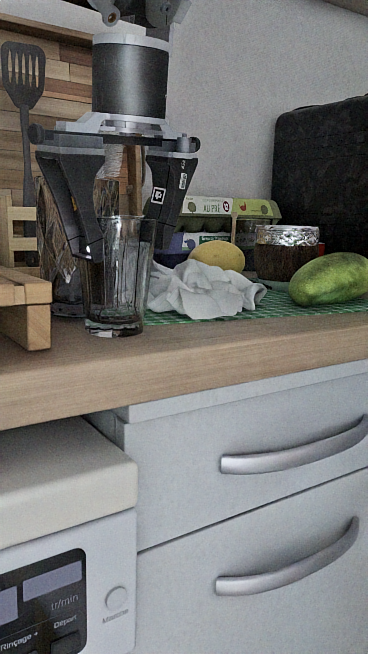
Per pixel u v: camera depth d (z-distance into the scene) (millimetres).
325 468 558
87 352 389
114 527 373
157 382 398
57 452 382
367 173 972
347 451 574
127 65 366
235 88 1141
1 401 333
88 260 401
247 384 457
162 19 370
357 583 635
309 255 711
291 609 571
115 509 368
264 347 453
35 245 783
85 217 378
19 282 376
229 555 500
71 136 353
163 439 430
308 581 579
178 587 471
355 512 605
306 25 1217
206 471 463
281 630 568
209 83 1103
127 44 362
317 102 1280
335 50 1281
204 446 457
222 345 428
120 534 377
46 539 346
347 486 586
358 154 982
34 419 348
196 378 418
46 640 357
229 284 560
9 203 752
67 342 417
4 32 860
